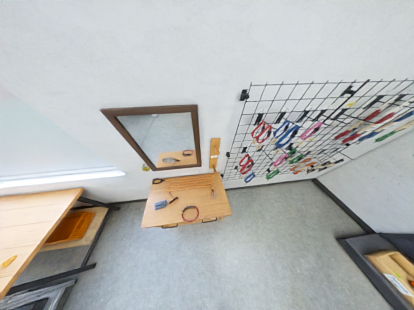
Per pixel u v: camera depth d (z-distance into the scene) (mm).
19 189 962
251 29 354
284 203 1644
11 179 902
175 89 470
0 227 807
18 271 645
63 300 992
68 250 1249
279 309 953
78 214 1317
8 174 896
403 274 1003
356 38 408
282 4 321
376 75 535
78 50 343
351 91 555
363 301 982
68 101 454
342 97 559
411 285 954
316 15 348
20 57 339
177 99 505
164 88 461
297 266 1148
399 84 546
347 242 1191
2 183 881
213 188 1042
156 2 291
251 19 337
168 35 342
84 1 277
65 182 966
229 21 335
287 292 1021
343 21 367
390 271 955
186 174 1145
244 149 822
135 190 1317
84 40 328
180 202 942
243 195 1741
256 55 411
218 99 530
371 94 622
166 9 302
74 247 1269
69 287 1048
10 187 871
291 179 1784
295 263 1165
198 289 1036
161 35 340
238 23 340
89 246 1275
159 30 331
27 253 699
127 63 382
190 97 505
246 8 319
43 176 925
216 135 730
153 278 1089
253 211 1560
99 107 490
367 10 353
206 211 886
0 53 328
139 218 1496
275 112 585
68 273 928
